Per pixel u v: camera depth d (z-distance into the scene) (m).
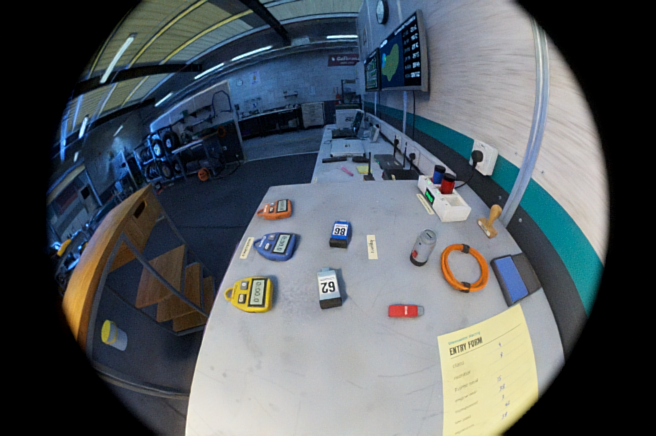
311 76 4.796
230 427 0.064
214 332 0.188
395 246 0.311
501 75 0.178
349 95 5.220
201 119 2.728
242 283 0.248
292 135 5.180
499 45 0.121
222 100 2.687
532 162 0.178
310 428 0.084
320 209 0.423
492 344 0.116
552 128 0.091
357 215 0.393
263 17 1.995
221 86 2.480
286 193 0.498
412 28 0.382
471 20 0.142
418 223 0.352
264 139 5.331
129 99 2.588
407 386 0.119
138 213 0.614
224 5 1.236
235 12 1.685
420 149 0.752
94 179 2.328
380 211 0.397
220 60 3.994
